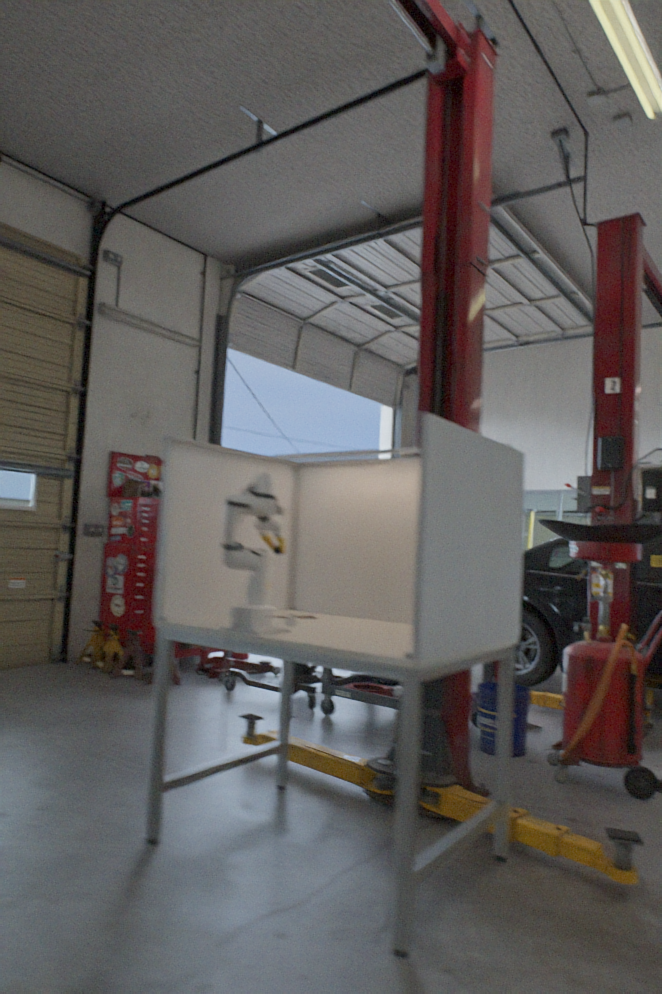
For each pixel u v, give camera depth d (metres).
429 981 1.794
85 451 6.214
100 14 4.069
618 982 1.829
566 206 6.027
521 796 3.208
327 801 3.026
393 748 3.141
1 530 5.576
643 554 4.358
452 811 2.799
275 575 3.171
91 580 6.263
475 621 2.244
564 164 5.386
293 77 4.535
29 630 5.769
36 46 4.363
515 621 2.553
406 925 1.893
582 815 3.007
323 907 2.136
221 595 2.878
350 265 7.180
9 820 2.666
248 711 4.572
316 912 2.105
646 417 8.923
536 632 5.712
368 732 4.195
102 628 5.983
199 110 4.931
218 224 6.691
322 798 3.059
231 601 2.929
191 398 7.233
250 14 4.012
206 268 7.406
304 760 3.364
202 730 4.061
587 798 3.224
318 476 3.218
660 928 2.109
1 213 5.591
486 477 2.319
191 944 1.907
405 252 6.838
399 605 2.906
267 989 1.730
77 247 6.149
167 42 4.271
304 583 3.215
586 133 4.912
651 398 8.905
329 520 3.159
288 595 3.240
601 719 3.357
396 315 9.040
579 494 4.674
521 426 9.963
